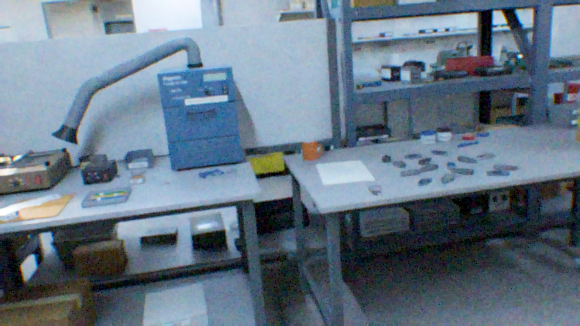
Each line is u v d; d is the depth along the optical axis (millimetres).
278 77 2342
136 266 2520
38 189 1838
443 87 2597
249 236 1653
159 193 1662
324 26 2327
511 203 3202
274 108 2375
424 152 2227
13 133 2166
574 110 2422
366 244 2734
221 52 2261
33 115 2164
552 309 2216
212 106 1888
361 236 2829
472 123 3186
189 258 2565
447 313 2250
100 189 1770
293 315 2335
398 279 2593
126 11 10531
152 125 2278
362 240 2774
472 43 4850
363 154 2281
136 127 2266
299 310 2374
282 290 2576
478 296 2370
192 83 1852
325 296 2482
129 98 2228
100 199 1621
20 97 2136
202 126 1899
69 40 2120
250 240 1657
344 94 2529
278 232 2815
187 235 2880
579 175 1792
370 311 2317
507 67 2769
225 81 1875
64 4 10396
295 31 2306
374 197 1677
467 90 2629
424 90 2579
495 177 1787
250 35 2269
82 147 2239
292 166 2169
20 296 1938
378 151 2314
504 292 2386
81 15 10513
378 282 2578
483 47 3212
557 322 2119
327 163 2150
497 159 2018
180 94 1852
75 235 2773
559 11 5439
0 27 6657
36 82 2134
